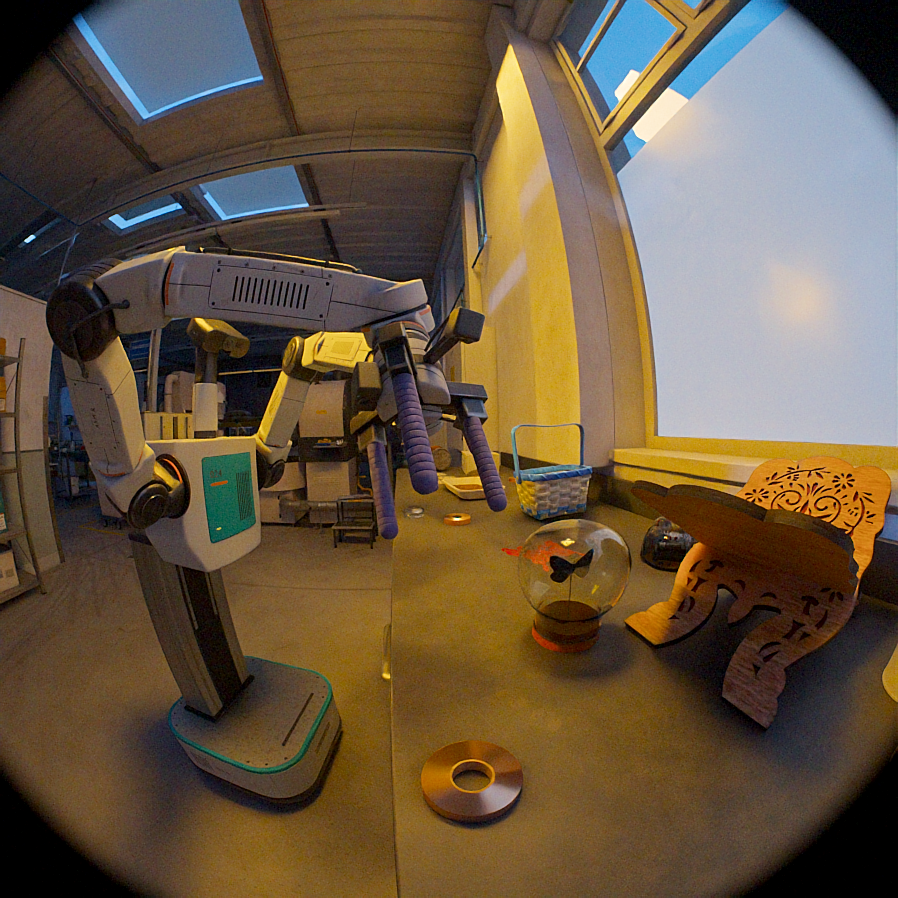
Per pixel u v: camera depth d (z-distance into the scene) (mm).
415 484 197
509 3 756
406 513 830
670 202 631
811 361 345
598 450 855
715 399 618
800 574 162
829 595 128
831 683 85
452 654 287
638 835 63
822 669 106
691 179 527
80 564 1587
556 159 829
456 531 704
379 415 299
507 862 67
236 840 290
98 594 1311
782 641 139
